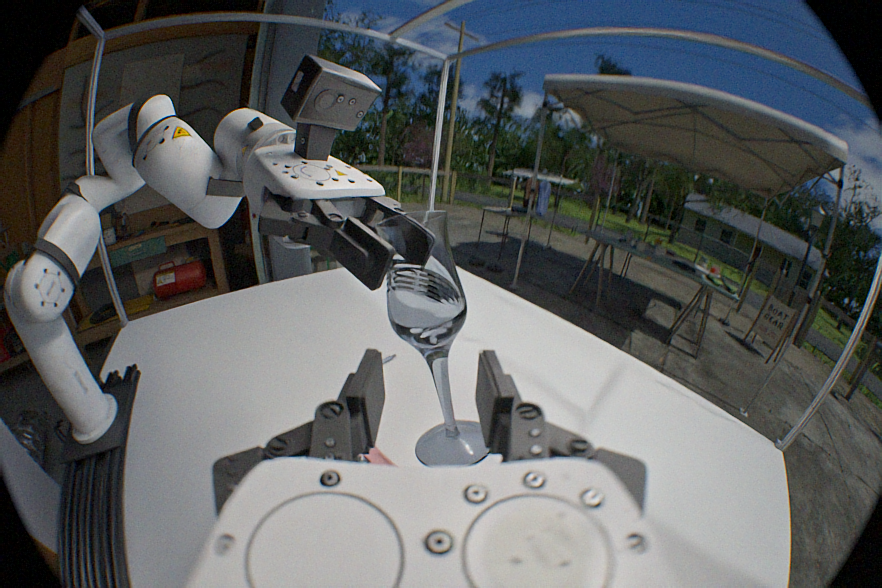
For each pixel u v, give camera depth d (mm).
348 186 185
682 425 432
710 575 144
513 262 4059
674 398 512
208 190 203
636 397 519
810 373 1794
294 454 70
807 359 2212
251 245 1399
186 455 269
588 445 76
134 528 128
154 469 221
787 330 1778
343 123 183
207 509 215
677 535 226
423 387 513
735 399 1508
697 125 2181
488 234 5730
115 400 251
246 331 584
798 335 2628
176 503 198
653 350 2179
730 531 192
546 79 2033
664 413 469
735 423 411
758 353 2288
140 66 651
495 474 56
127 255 1046
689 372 1876
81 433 151
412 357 591
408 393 494
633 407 490
